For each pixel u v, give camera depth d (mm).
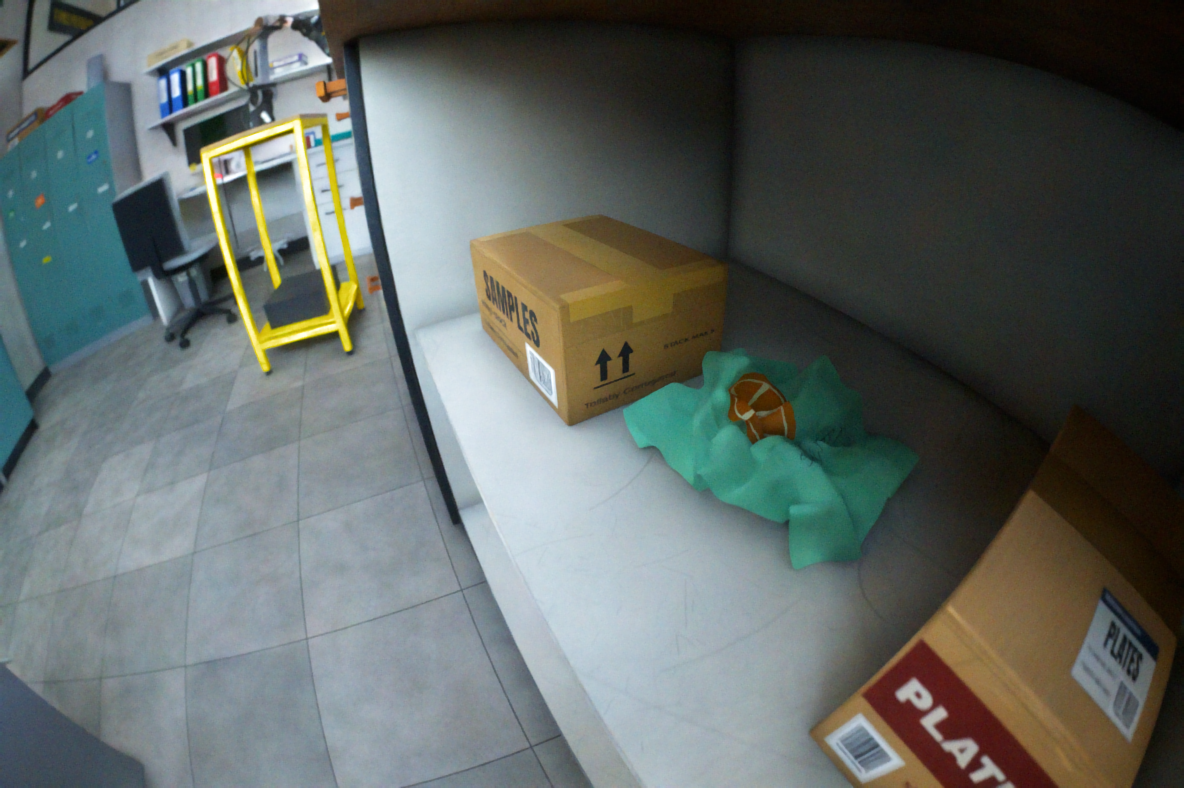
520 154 610
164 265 1574
